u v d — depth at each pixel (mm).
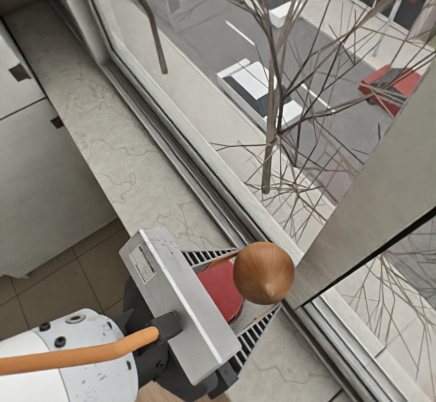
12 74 815
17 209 1170
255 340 280
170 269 179
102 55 892
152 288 179
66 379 158
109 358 129
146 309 185
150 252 182
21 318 1493
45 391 150
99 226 1592
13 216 1184
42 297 1537
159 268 177
